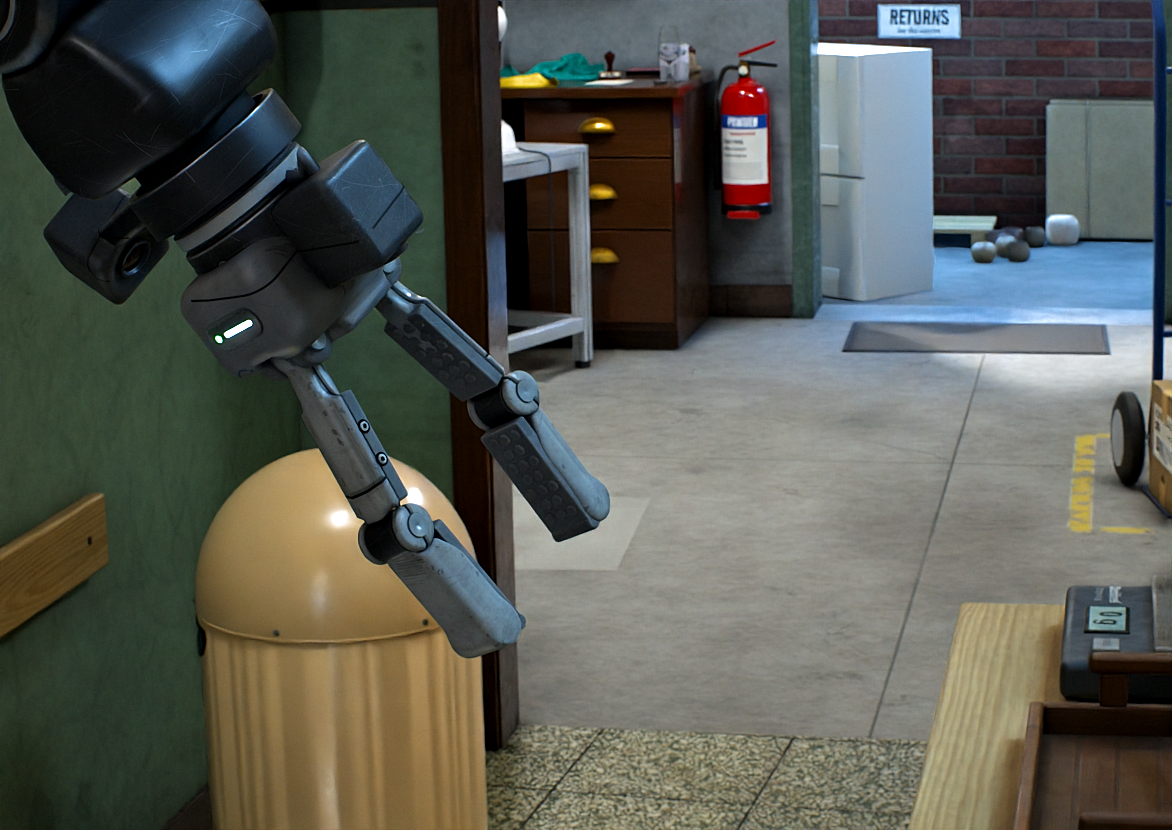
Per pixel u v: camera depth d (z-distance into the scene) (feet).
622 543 16.842
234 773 9.731
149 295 10.718
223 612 9.597
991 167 30.607
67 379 9.879
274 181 2.027
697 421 20.540
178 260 11.044
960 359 22.868
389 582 9.484
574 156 22.402
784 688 13.735
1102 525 16.932
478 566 2.110
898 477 18.462
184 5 1.997
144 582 10.718
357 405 2.071
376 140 12.373
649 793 12.201
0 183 9.217
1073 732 4.597
